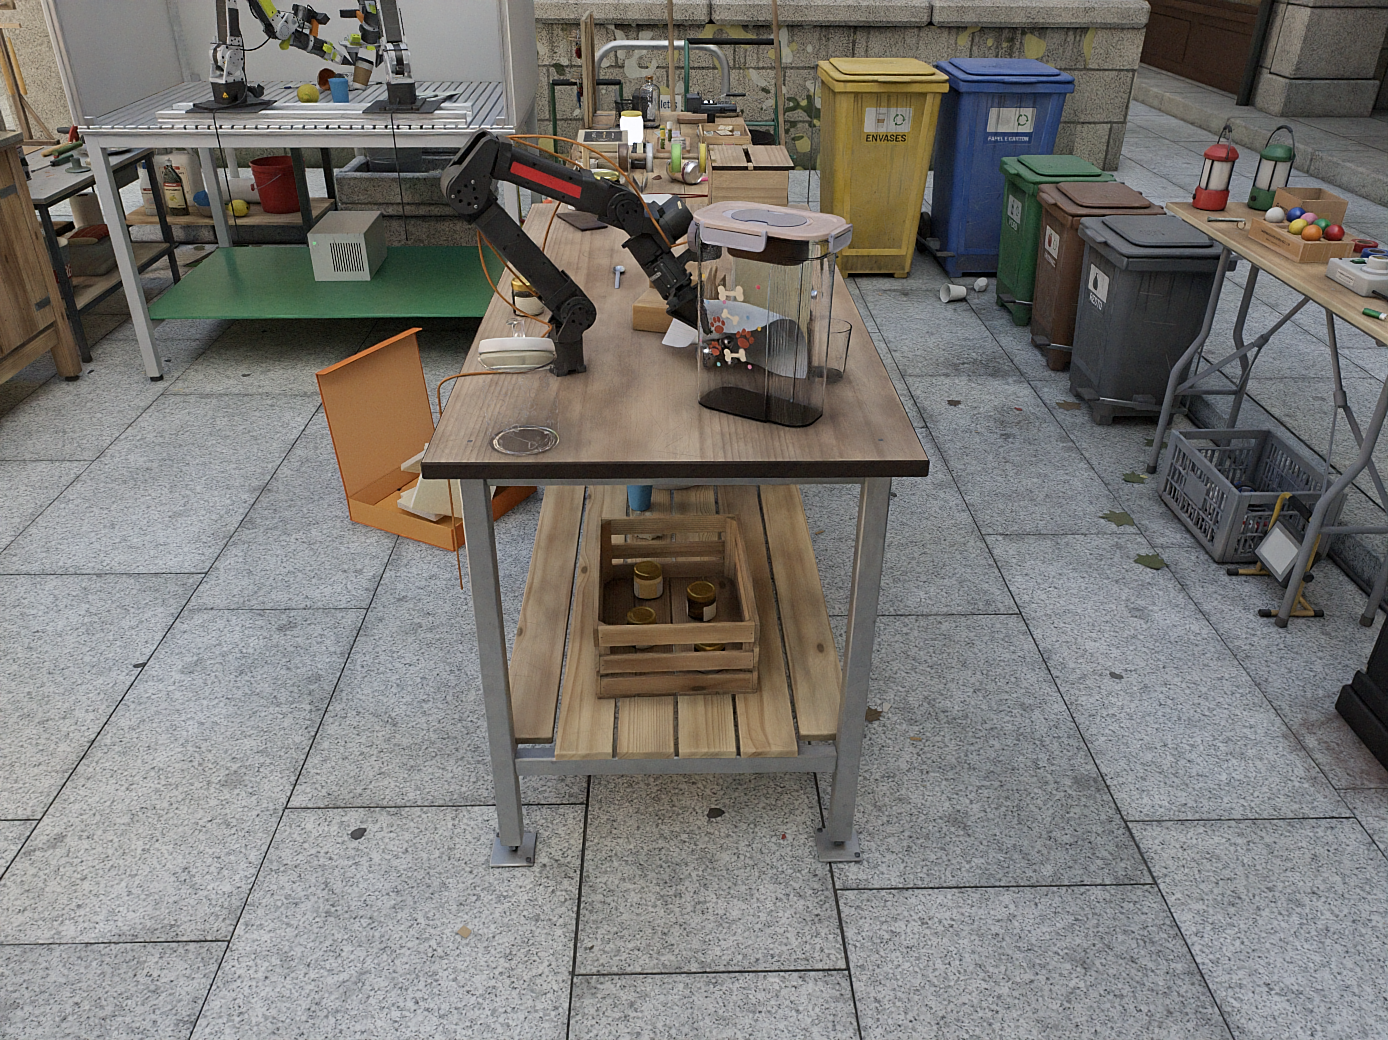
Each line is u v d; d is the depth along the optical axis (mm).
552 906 1899
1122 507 3180
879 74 4602
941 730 2312
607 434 1606
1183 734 2308
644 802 2119
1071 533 3040
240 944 1824
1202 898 1928
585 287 2211
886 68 4673
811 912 1892
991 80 4588
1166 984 1772
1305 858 2011
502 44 3408
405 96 3532
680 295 1772
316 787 2145
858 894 1927
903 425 1644
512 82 3465
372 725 2307
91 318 4493
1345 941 1851
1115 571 2869
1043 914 1893
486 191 1602
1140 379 3557
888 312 4659
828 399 1727
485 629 1728
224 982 1760
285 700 2376
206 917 1870
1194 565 2898
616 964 1797
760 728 1924
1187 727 2328
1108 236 3457
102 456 3394
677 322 1888
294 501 3155
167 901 1899
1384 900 1928
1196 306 3420
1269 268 2577
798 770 1906
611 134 3430
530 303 2036
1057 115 4691
